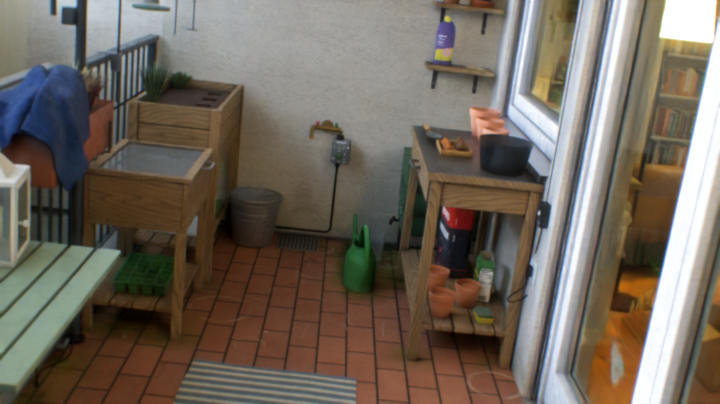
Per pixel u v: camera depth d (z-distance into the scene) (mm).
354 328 3526
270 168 4525
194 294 3672
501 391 3136
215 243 4326
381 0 4285
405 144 4496
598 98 2748
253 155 4504
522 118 3829
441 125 4469
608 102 2684
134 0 4272
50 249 2006
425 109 4444
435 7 4297
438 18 4313
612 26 2684
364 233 3861
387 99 4427
